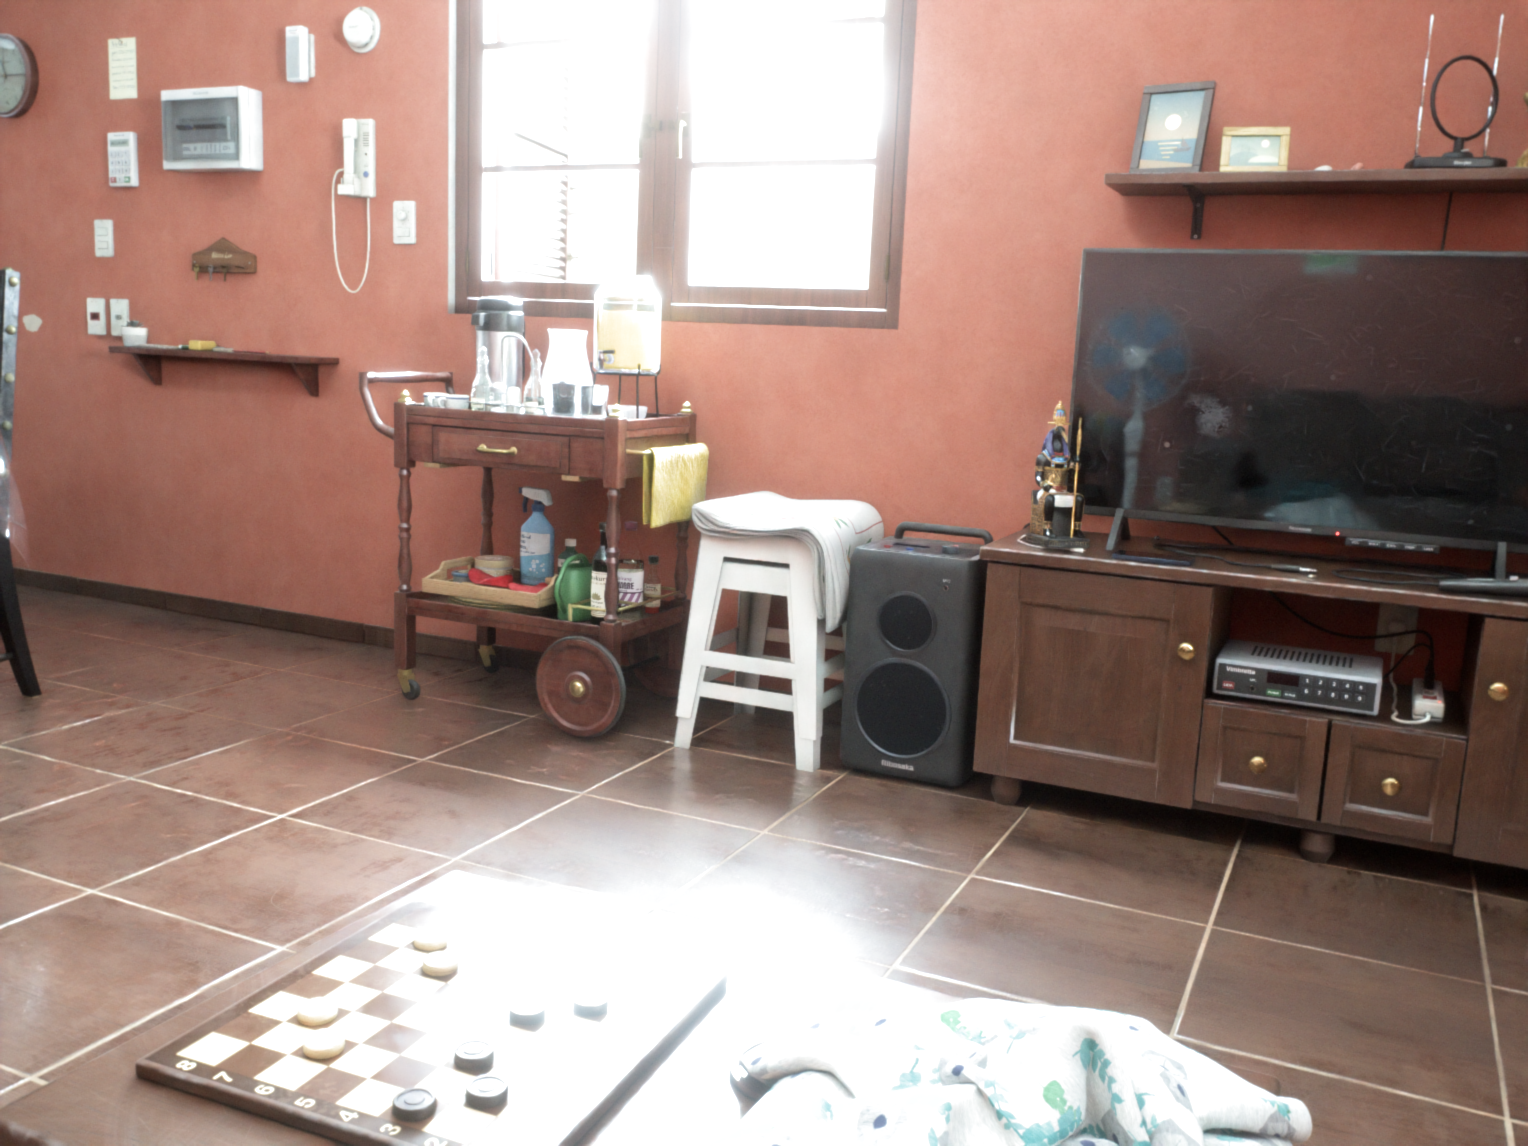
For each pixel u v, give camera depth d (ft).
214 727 10.387
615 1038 3.275
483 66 11.992
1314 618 9.507
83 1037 5.839
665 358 11.477
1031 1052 2.831
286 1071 3.068
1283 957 7.143
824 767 10.044
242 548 13.914
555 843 8.308
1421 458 8.486
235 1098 2.975
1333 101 9.025
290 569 13.663
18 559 15.465
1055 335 10.028
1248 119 9.265
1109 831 8.941
